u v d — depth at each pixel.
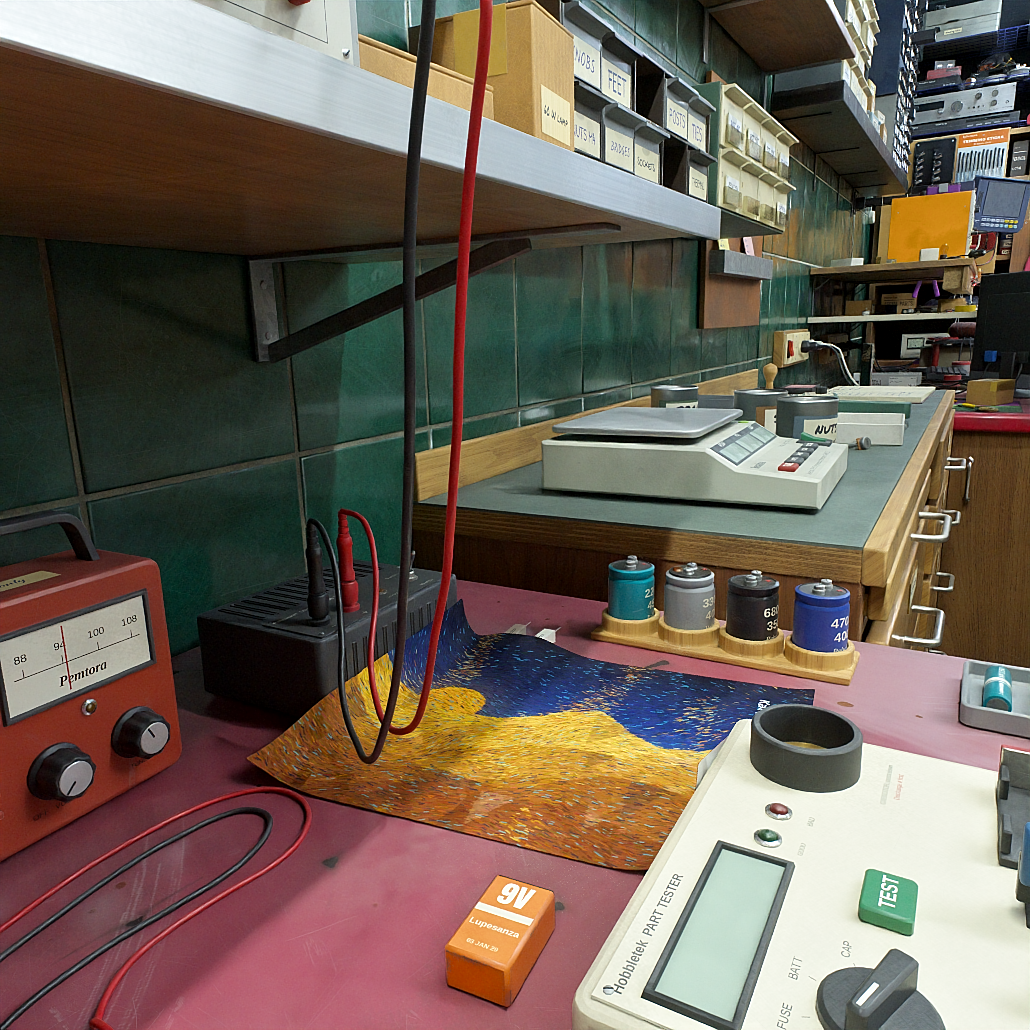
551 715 0.502
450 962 0.296
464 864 0.367
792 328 2.486
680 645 0.589
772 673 0.555
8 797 0.373
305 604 0.546
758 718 0.358
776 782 0.340
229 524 0.653
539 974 0.305
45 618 0.380
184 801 0.424
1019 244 3.512
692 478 0.784
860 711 0.499
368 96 0.248
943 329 4.032
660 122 0.943
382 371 0.803
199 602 0.634
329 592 0.569
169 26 0.189
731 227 1.387
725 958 0.248
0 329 0.490
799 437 0.994
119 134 0.249
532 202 0.404
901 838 0.303
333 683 0.492
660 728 0.482
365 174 0.319
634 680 0.548
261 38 0.212
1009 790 0.325
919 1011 0.224
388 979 0.305
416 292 0.580
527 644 0.586
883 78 2.891
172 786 0.438
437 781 0.432
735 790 0.335
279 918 0.338
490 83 0.530
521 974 0.297
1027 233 3.490
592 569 0.762
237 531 0.661
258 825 0.401
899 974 0.224
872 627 0.701
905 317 2.528
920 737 0.467
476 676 0.560
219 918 0.339
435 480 0.871
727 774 0.347
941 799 0.326
